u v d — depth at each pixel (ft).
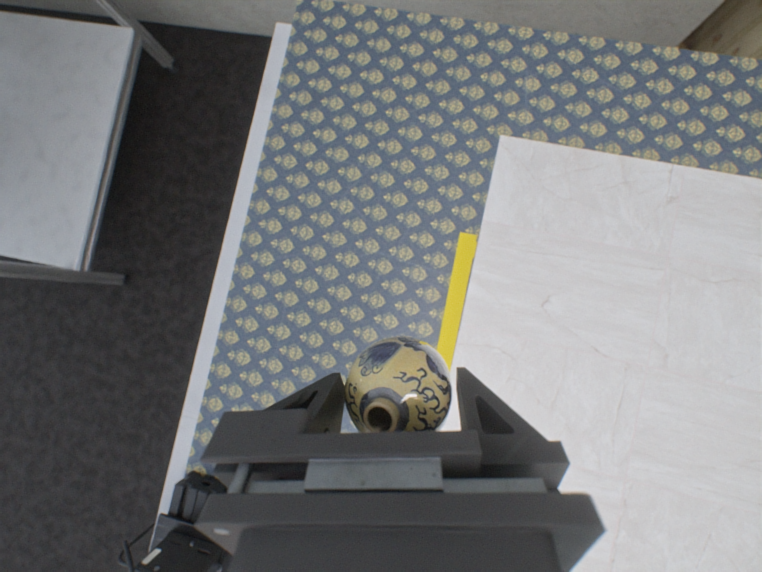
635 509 1.486
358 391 0.450
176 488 1.544
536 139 1.625
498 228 1.605
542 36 1.650
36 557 4.649
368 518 0.256
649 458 1.492
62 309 4.825
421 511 0.256
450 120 1.666
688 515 1.466
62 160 4.048
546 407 1.541
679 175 1.548
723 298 1.503
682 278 1.522
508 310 1.580
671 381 1.502
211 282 4.656
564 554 0.279
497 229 1.605
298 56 1.753
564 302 1.560
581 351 1.542
